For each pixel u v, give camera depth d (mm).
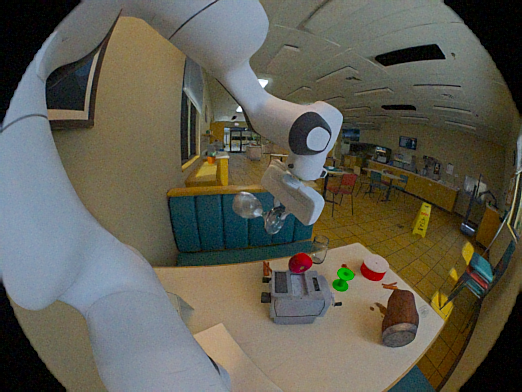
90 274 77
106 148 359
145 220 684
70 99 137
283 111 268
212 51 115
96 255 80
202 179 1740
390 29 751
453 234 2069
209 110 5305
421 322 310
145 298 107
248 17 88
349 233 2387
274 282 432
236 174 6029
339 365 274
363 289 543
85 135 243
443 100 1615
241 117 11322
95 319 61
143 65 450
